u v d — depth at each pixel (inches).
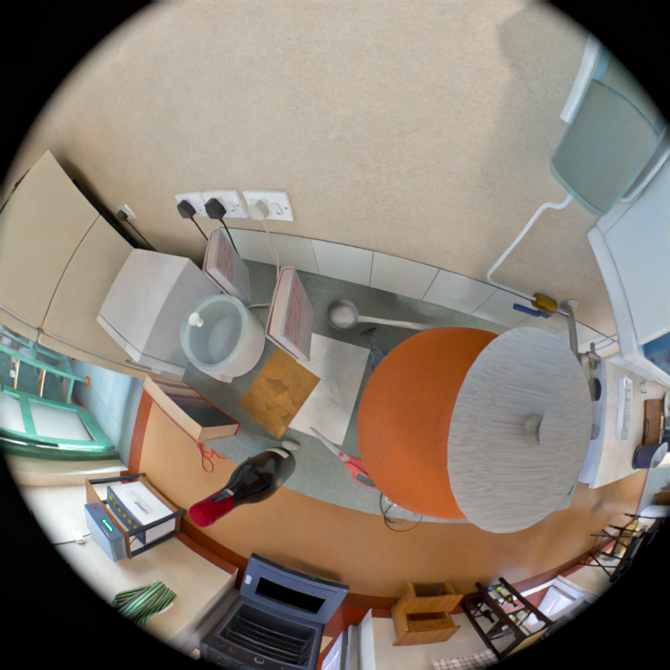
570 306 12.82
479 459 4.47
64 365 37.45
